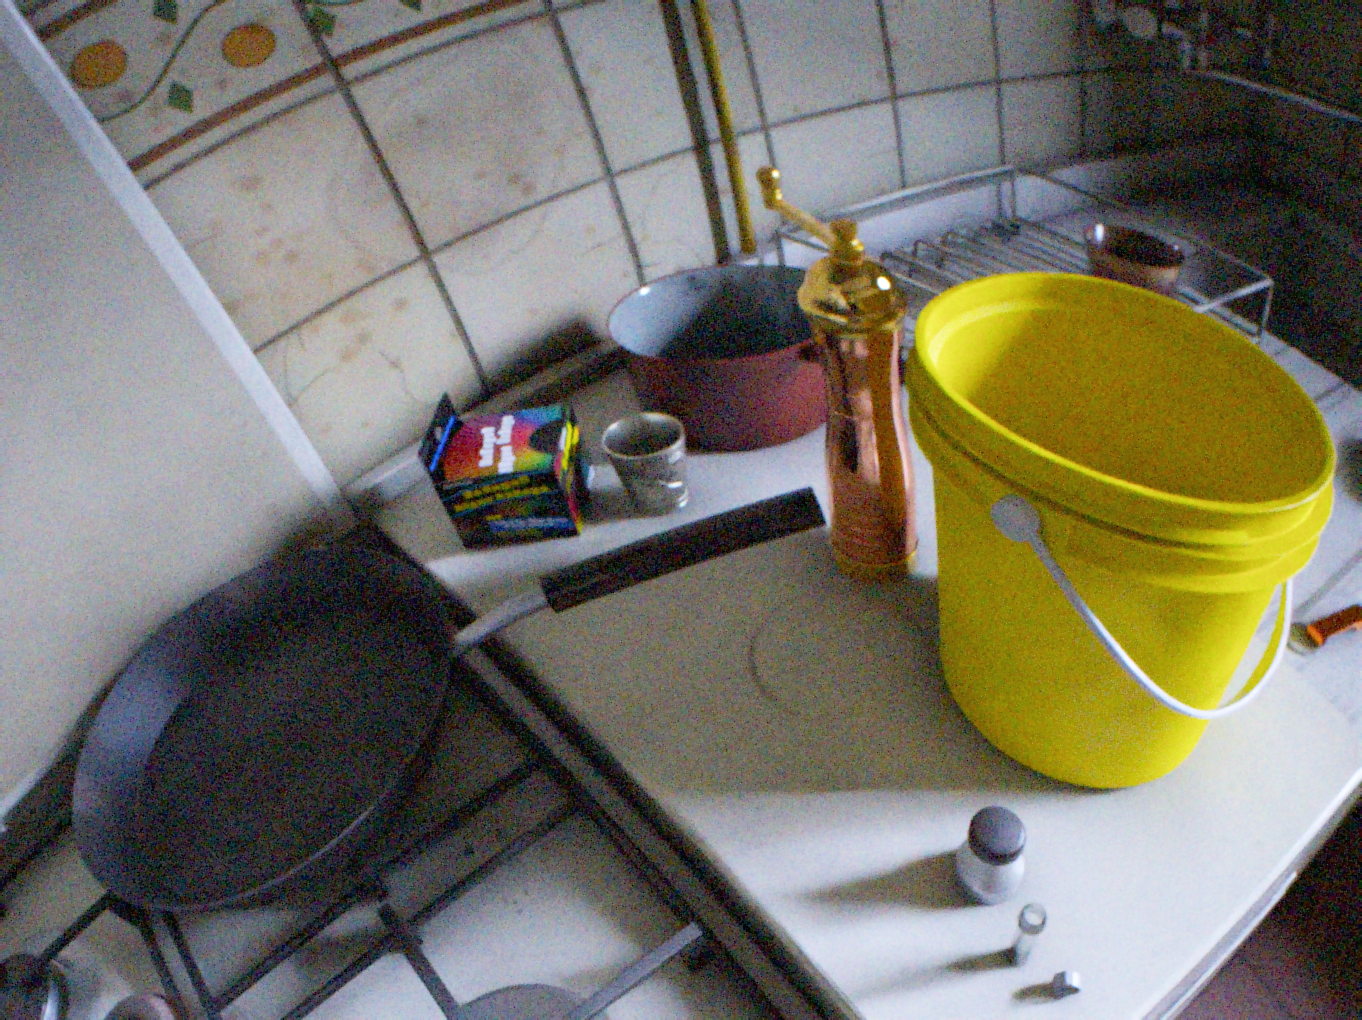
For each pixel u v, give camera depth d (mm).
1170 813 391
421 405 571
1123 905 385
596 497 548
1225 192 576
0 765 566
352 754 518
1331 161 478
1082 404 330
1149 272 434
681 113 430
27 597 487
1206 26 312
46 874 619
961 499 302
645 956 439
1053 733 377
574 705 495
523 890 507
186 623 556
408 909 522
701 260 558
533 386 581
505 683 557
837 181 525
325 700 539
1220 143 536
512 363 575
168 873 529
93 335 377
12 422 391
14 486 424
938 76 440
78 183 294
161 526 507
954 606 371
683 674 484
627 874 494
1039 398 334
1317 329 674
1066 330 294
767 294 513
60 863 618
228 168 348
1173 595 264
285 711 545
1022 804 413
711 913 475
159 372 421
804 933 422
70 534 473
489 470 497
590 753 528
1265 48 333
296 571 546
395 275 470
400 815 544
